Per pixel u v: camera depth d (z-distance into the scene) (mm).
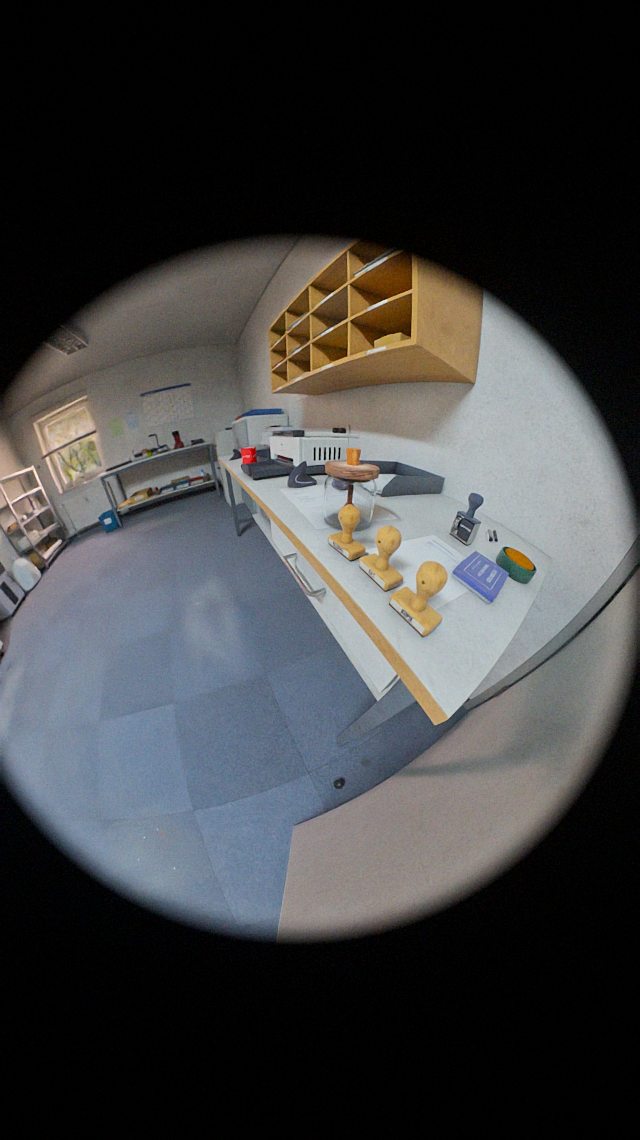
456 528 354
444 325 200
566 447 195
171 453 2293
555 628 344
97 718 687
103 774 497
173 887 225
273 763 653
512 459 354
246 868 336
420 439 627
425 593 180
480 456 446
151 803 467
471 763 278
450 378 363
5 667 717
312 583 428
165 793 512
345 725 761
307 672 960
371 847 193
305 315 424
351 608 252
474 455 464
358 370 495
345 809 455
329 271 230
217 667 978
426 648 187
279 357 800
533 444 276
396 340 288
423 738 670
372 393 710
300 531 372
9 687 620
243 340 1692
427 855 113
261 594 1367
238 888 271
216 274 519
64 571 1765
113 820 362
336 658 1010
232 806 516
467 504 562
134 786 501
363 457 967
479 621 205
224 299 871
